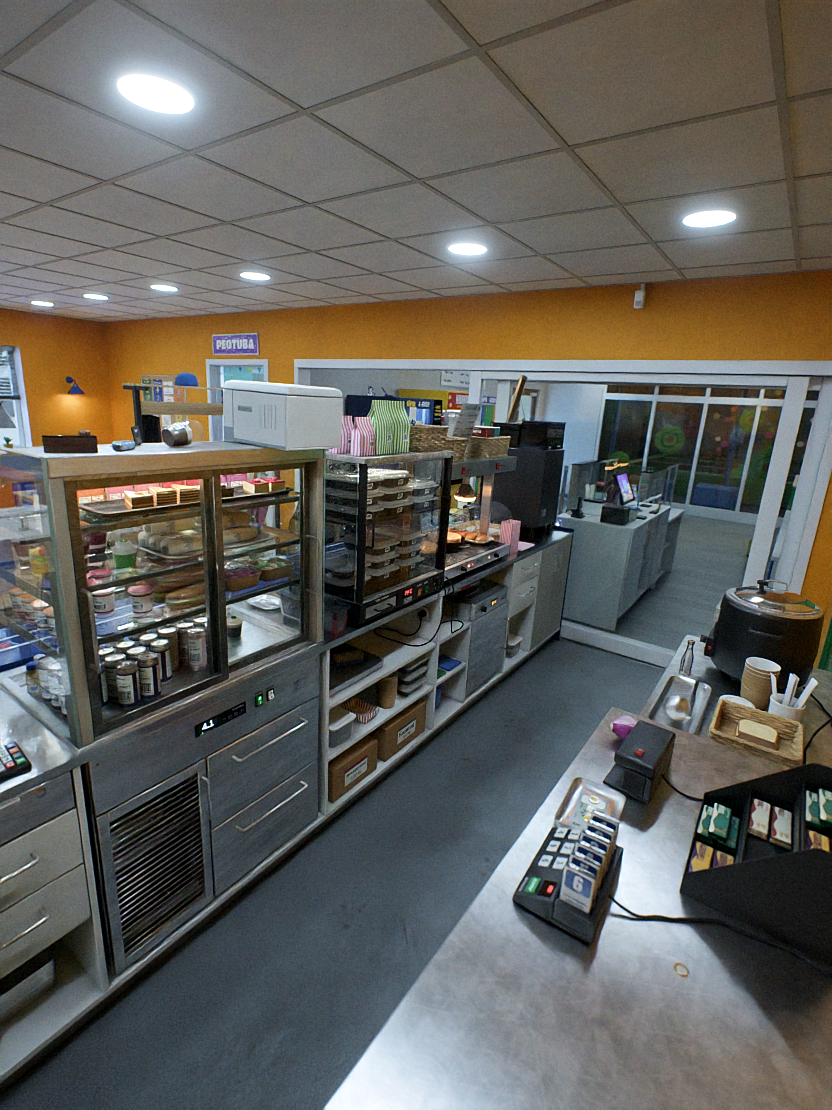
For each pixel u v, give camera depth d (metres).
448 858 2.233
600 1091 0.736
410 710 2.739
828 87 1.393
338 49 1.349
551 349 4.027
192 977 1.728
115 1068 1.486
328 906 1.994
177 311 6.120
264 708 1.865
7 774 1.269
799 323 3.163
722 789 1.240
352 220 2.650
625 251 2.918
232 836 1.862
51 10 1.260
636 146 1.759
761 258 2.908
